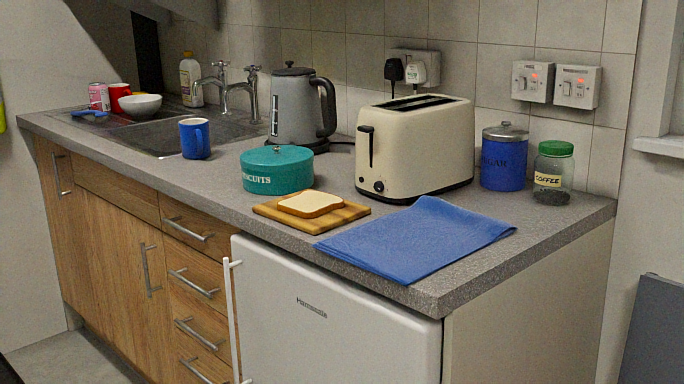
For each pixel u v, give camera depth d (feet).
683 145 3.916
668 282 4.006
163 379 6.460
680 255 4.183
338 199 4.258
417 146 4.282
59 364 7.875
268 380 4.591
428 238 3.784
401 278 3.297
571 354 4.447
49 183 7.651
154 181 5.187
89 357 8.004
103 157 5.862
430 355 3.349
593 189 4.488
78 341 8.361
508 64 4.745
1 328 8.027
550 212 4.187
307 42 6.349
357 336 3.689
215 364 5.480
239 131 6.809
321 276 3.857
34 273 8.155
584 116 4.407
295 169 4.600
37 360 7.968
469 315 3.383
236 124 6.832
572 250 4.075
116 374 7.650
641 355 4.149
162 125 7.132
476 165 5.186
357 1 5.716
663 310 4.024
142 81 8.554
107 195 6.370
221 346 5.311
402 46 5.457
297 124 5.509
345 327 3.753
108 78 8.242
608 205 4.304
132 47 8.368
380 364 3.595
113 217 6.395
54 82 7.795
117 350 7.955
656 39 3.970
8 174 7.671
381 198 4.416
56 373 7.698
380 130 4.286
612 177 4.365
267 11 6.698
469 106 4.560
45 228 8.122
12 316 8.087
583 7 4.228
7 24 7.299
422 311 3.239
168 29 8.301
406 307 3.475
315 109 5.574
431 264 3.453
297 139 5.538
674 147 3.936
